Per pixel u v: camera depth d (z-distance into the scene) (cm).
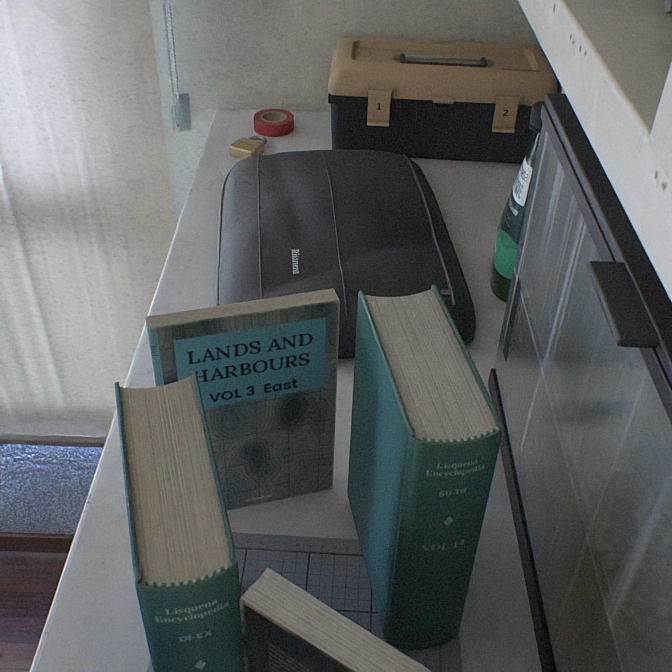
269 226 93.5
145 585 37.4
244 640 39.2
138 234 143.1
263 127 123.3
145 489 41.9
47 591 196.6
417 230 94.6
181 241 100.2
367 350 54.8
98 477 70.3
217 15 122.8
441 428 46.0
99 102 127.9
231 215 98.7
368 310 54.0
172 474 42.7
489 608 61.5
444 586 53.6
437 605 54.9
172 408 46.6
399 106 113.8
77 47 122.5
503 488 70.8
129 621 59.7
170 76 121.2
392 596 54.6
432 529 49.5
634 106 42.6
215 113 130.1
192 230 102.2
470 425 46.2
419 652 58.1
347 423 76.4
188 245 99.5
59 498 193.7
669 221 36.8
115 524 66.5
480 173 116.8
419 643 57.6
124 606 60.7
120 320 155.1
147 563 38.4
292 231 92.8
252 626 37.9
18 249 145.5
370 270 86.9
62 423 173.2
